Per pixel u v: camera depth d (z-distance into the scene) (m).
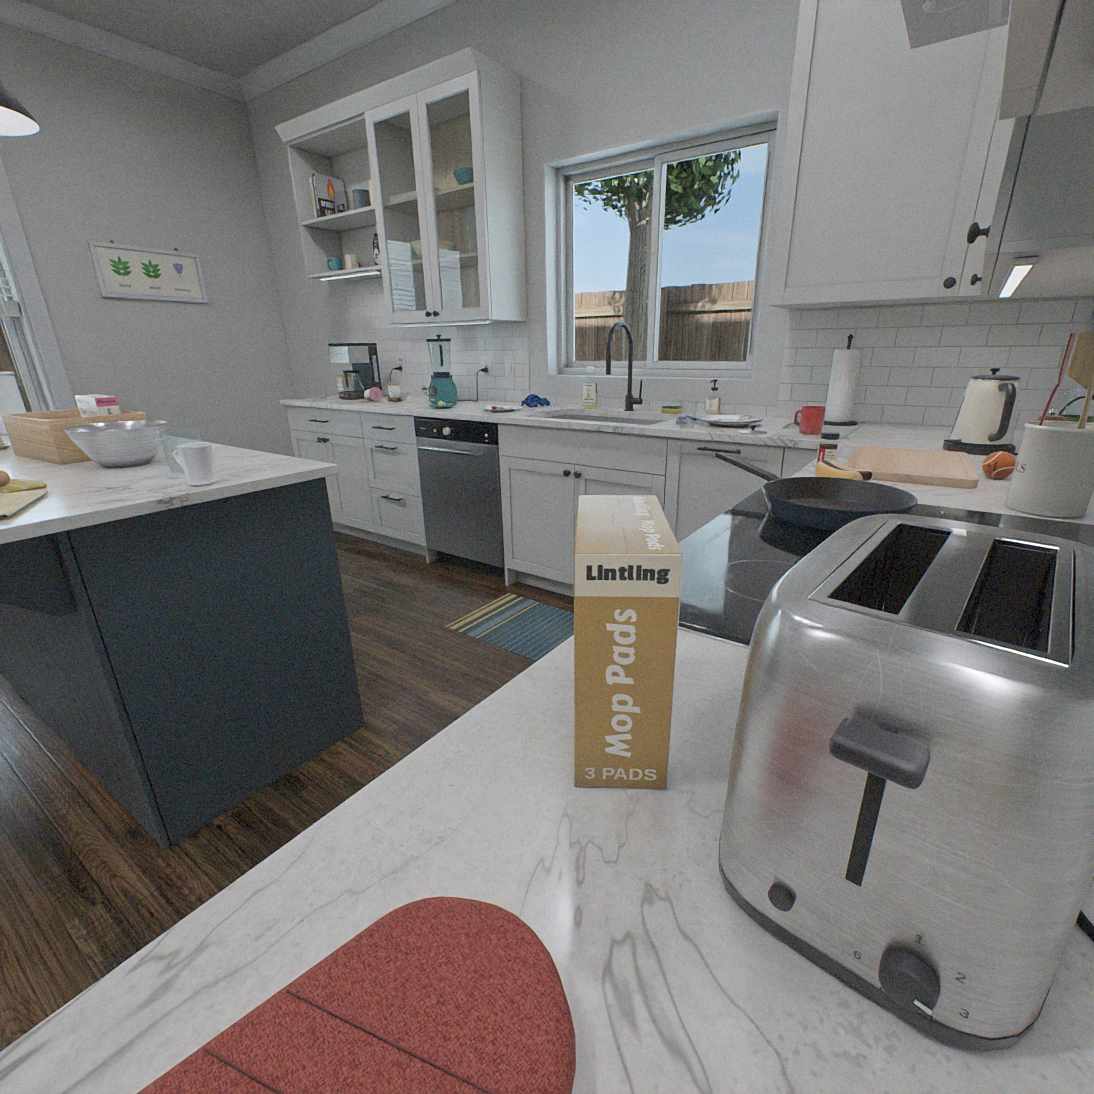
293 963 0.305
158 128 3.661
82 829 1.532
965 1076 0.255
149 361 3.860
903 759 0.216
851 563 0.333
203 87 3.808
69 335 3.494
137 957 0.309
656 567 0.359
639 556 0.357
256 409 4.508
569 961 0.304
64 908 1.315
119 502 1.245
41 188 3.271
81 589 1.214
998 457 1.337
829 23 1.838
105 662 1.276
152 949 0.313
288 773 1.726
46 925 1.276
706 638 0.638
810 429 2.054
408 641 2.497
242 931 0.322
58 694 1.679
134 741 1.357
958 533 0.382
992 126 1.687
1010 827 0.221
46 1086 0.255
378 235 3.235
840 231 1.983
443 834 0.385
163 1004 0.287
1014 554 0.369
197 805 1.514
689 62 2.379
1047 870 0.221
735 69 2.292
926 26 0.882
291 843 0.379
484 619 2.683
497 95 2.713
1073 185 0.894
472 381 3.571
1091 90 0.341
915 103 1.775
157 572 1.328
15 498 1.250
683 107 2.441
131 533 1.270
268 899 0.341
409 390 3.925
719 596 0.728
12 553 1.141
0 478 1.314
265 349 4.477
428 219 2.996
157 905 1.320
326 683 1.781
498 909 0.311
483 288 2.922
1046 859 0.220
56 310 3.423
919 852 0.244
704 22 2.307
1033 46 0.291
